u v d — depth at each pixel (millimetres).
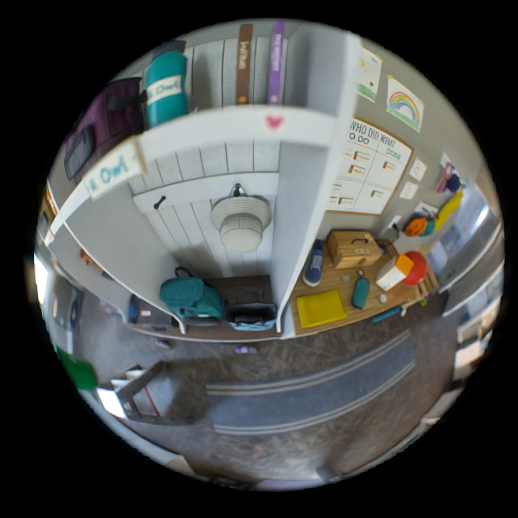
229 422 668
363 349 1107
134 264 428
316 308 588
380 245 801
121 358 777
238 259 874
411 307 1323
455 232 1590
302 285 672
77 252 308
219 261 869
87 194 89
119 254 340
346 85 64
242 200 490
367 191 543
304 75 115
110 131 64
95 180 81
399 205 627
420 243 1053
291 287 463
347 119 101
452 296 1165
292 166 298
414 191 527
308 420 701
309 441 518
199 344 1117
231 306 705
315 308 588
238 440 529
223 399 822
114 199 289
